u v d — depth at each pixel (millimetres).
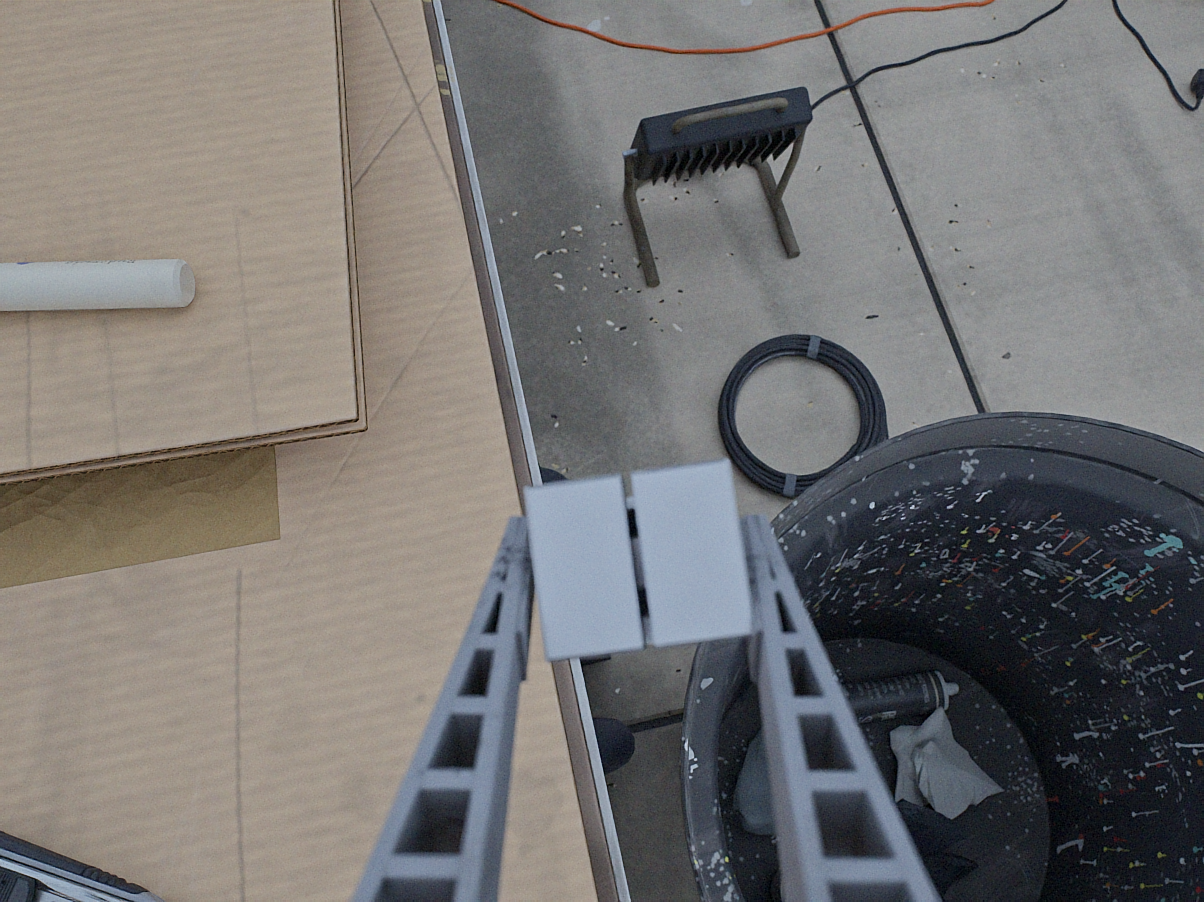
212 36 508
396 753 426
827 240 1556
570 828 411
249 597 454
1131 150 1593
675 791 1271
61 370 441
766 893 1217
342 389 428
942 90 1652
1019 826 1232
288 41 505
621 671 1329
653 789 1273
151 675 443
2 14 521
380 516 465
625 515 166
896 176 1594
